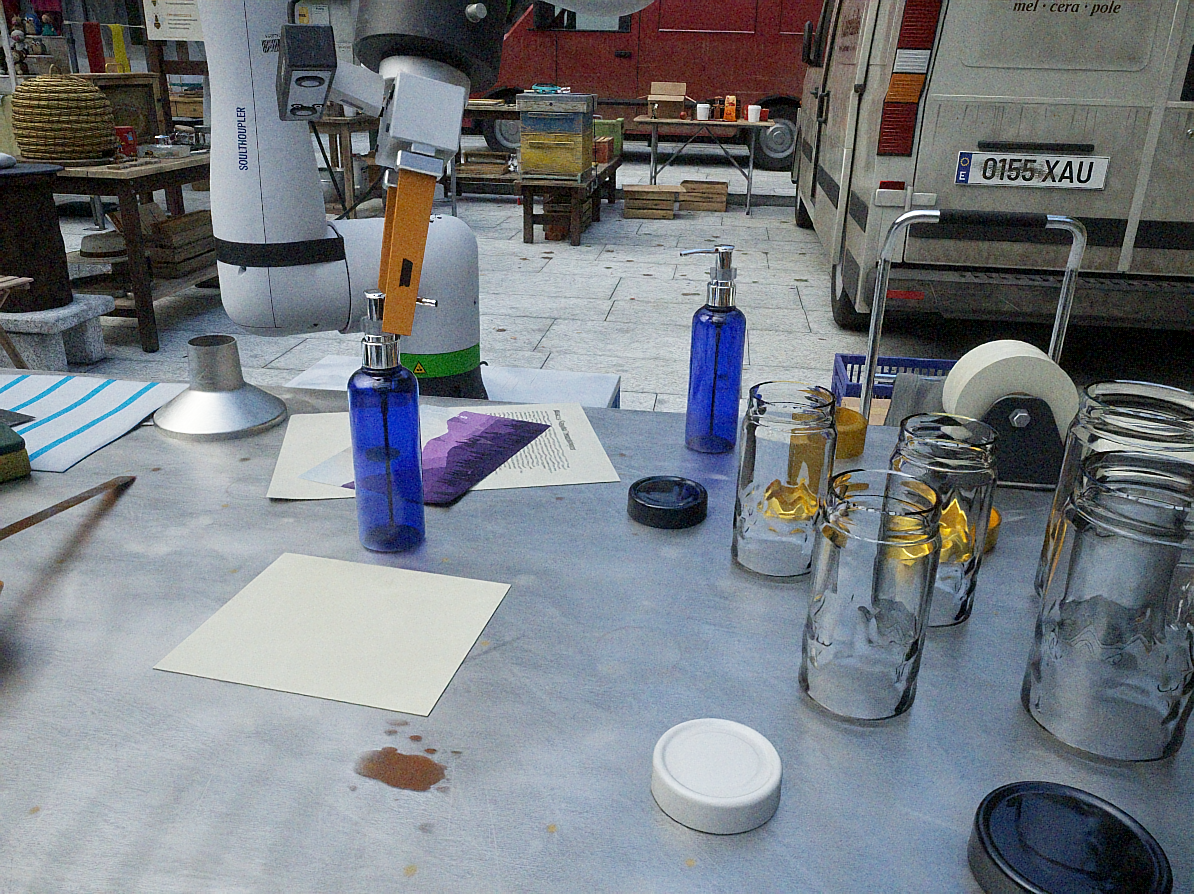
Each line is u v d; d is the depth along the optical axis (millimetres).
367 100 647
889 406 2285
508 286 5378
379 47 645
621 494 821
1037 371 826
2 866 434
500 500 804
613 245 6643
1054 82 3380
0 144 6627
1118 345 4549
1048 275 3645
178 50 4891
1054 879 417
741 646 612
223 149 1029
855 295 3796
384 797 480
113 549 708
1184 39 3282
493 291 5254
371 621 626
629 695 562
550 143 6328
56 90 3760
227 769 496
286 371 3854
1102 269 3590
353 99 648
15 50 6678
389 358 671
